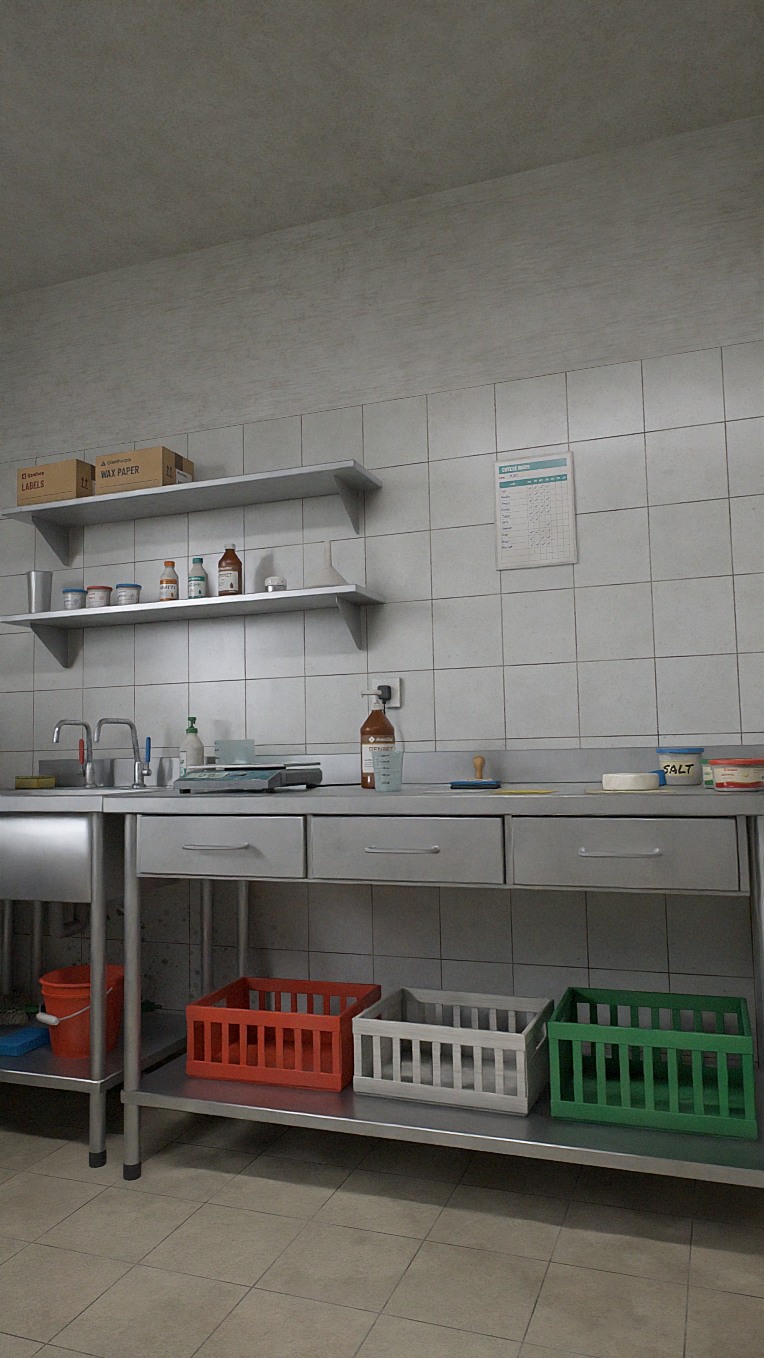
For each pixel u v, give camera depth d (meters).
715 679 2.310
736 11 2.032
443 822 1.872
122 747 2.912
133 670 2.918
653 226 2.442
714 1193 1.979
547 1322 1.546
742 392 2.335
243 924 2.633
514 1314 1.570
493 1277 1.681
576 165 2.527
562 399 2.495
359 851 1.931
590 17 2.040
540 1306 1.591
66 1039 2.349
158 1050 2.406
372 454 2.680
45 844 2.328
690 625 2.340
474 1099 1.952
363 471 2.516
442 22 2.045
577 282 2.503
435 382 2.627
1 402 3.182
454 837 1.861
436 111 2.329
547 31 2.077
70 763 2.951
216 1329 1.546
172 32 2.057
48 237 2.854
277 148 2.458
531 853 1.805
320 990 2.405
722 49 2.142
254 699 2.760
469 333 2.602
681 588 2.354
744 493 2.317
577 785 2.215
